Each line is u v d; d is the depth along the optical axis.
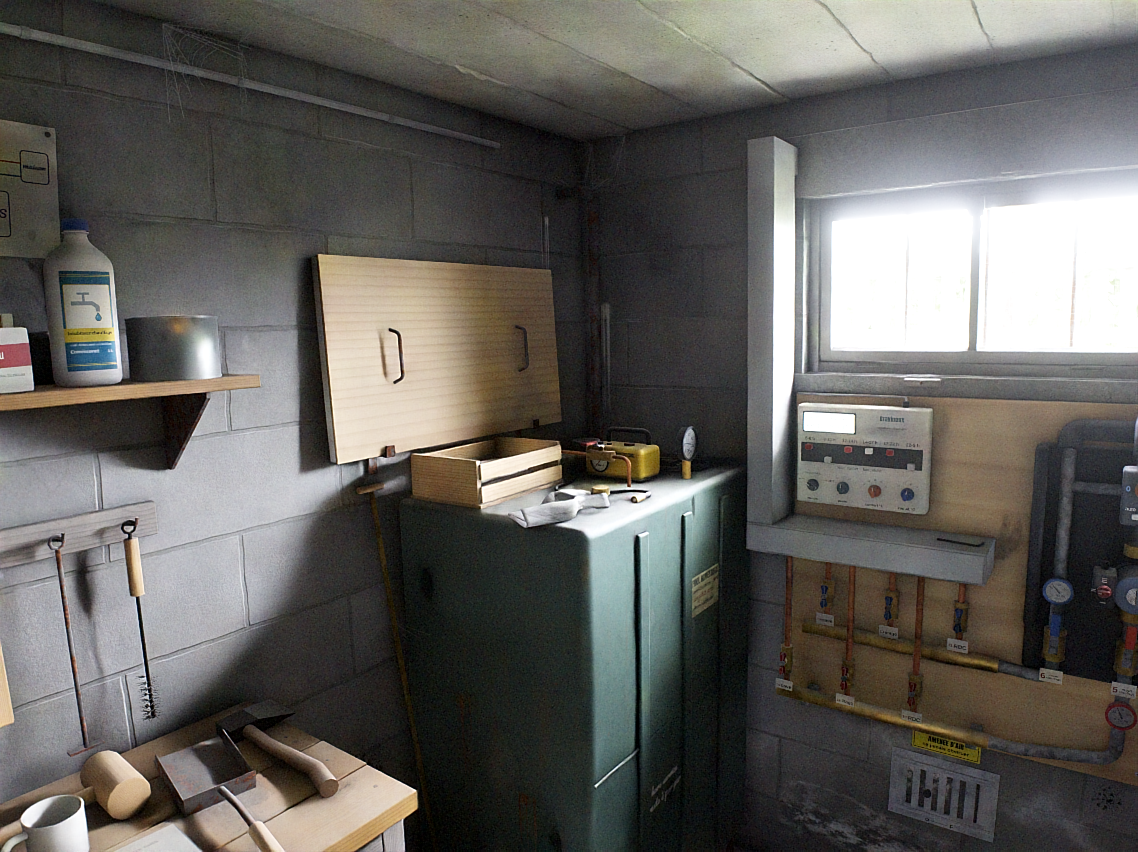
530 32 1.403
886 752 1.943
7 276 1.117
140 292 1.284
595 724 1.487
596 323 2.183
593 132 2.169
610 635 1.510
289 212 1.509
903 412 1.762
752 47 1.516
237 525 1.460
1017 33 1.419
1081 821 1.676
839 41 1.479
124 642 1.293
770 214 1.795
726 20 1.375
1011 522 1.687
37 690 1.181
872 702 1.933
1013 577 1.697
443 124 1.831
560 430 2.293
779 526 1.880
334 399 1.570
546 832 1.581
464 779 1.720
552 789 1.554
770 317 1.827
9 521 1.140
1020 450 1.659
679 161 2.098
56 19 1.141
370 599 1.739
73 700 1.227
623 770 1.587
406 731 1.852
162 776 1.168
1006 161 1.616
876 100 1.767
